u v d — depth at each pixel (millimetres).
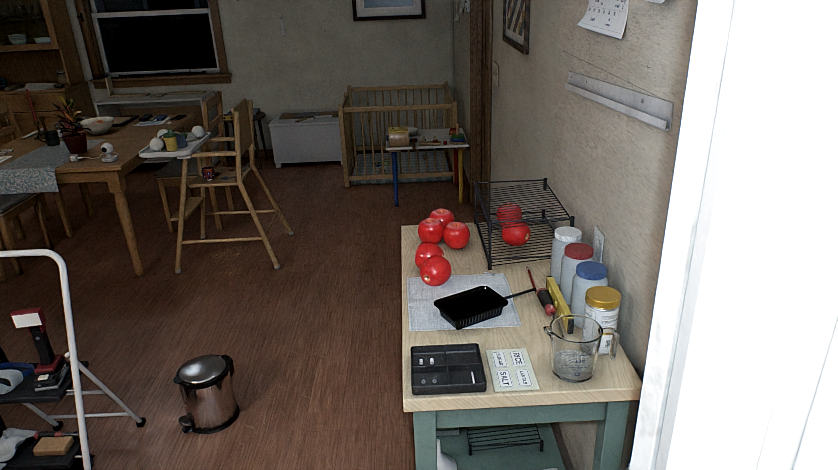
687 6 1040
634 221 1335
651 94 1211
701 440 471
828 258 404
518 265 1792
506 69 2907
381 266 3796
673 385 475
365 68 5848
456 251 1895
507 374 1307
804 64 350
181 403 2628
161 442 2408
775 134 368
